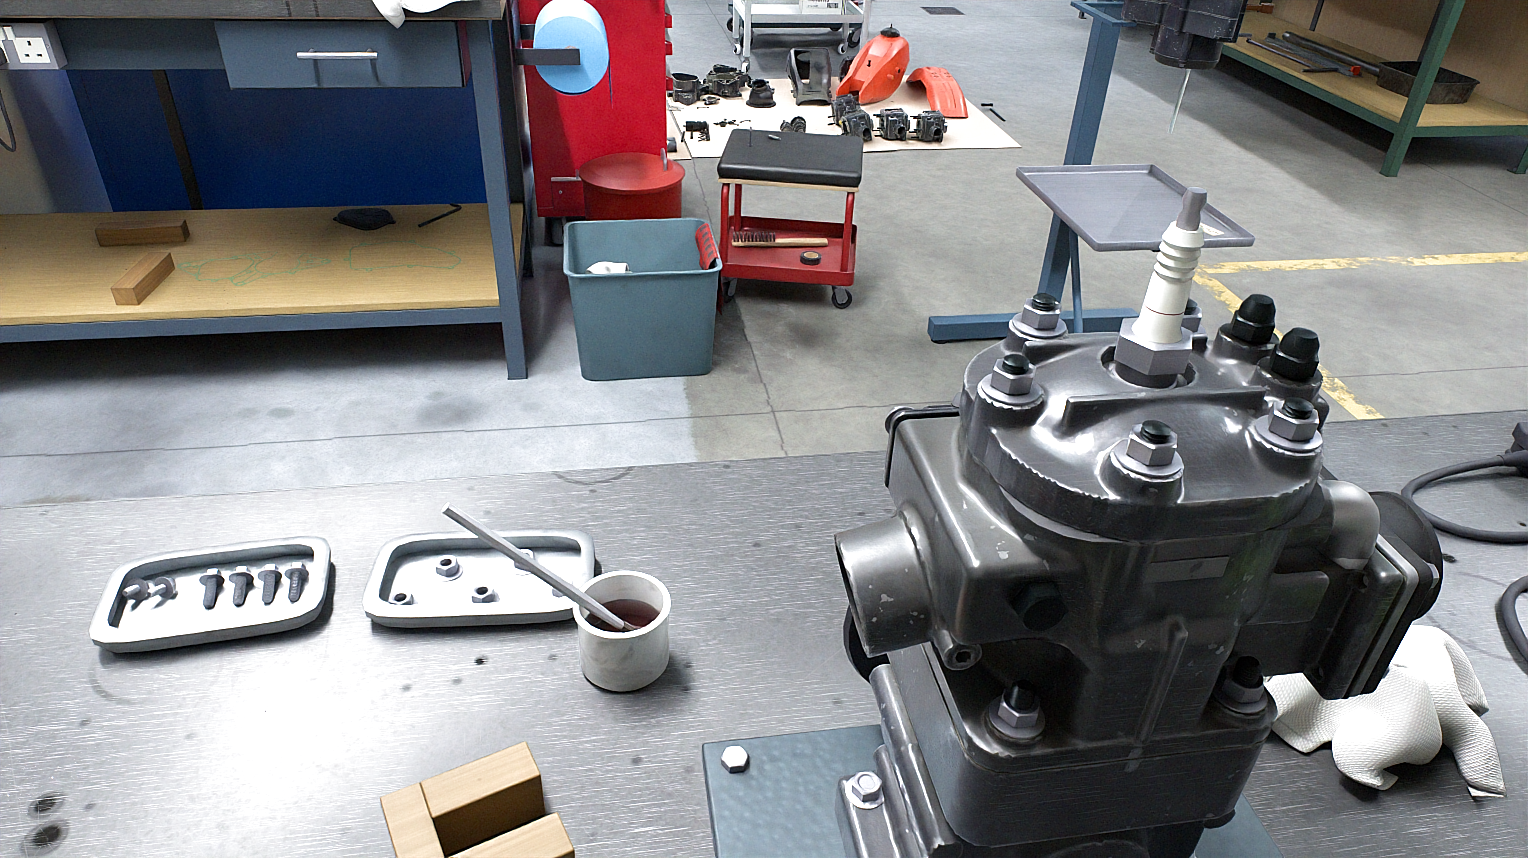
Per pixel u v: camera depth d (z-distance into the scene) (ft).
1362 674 1.170
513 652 1.873
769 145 9.328
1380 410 8.456
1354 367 9.059
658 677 1.836
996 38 19.413
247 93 9.107
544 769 1.662
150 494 6.906
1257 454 0.975
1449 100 13.860
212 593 1.927
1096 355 1.055
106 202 10.205
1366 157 14.142
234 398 7.938
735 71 15.953
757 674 1.851
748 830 1.538
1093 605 1.002
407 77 6.856
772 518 2.231
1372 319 9.883
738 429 7.848
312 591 1.912
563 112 9.668
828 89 15.386
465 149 9.693
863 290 9.985
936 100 14.920
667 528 2.189
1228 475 0.958
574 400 8.104
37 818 1.552
